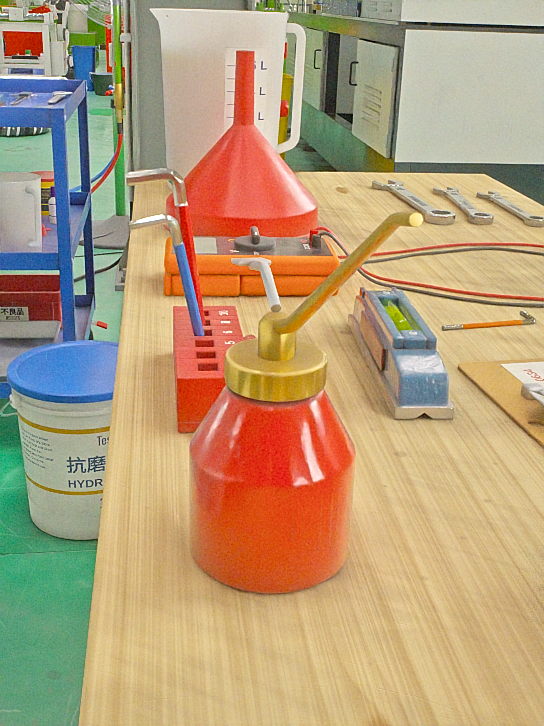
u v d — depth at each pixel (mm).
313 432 423
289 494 416
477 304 876
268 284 439
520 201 1352
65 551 1893
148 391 657
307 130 6981
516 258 1043
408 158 4423
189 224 649
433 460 573
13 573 1816
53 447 1842
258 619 420
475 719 366
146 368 698
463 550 479
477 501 527
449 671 392
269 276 443
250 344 446
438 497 530
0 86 2627
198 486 437
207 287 865
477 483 547
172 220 621
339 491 433
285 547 427
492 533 496
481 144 4440
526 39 4275
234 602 431
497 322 815
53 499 1899
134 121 3390
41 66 8615
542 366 721
